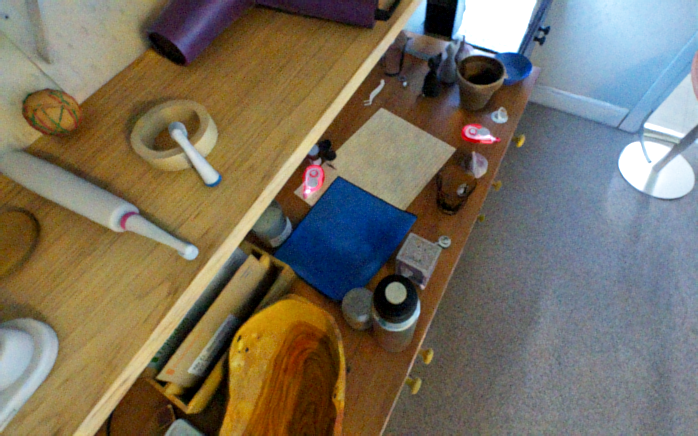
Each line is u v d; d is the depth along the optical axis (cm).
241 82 38.7
